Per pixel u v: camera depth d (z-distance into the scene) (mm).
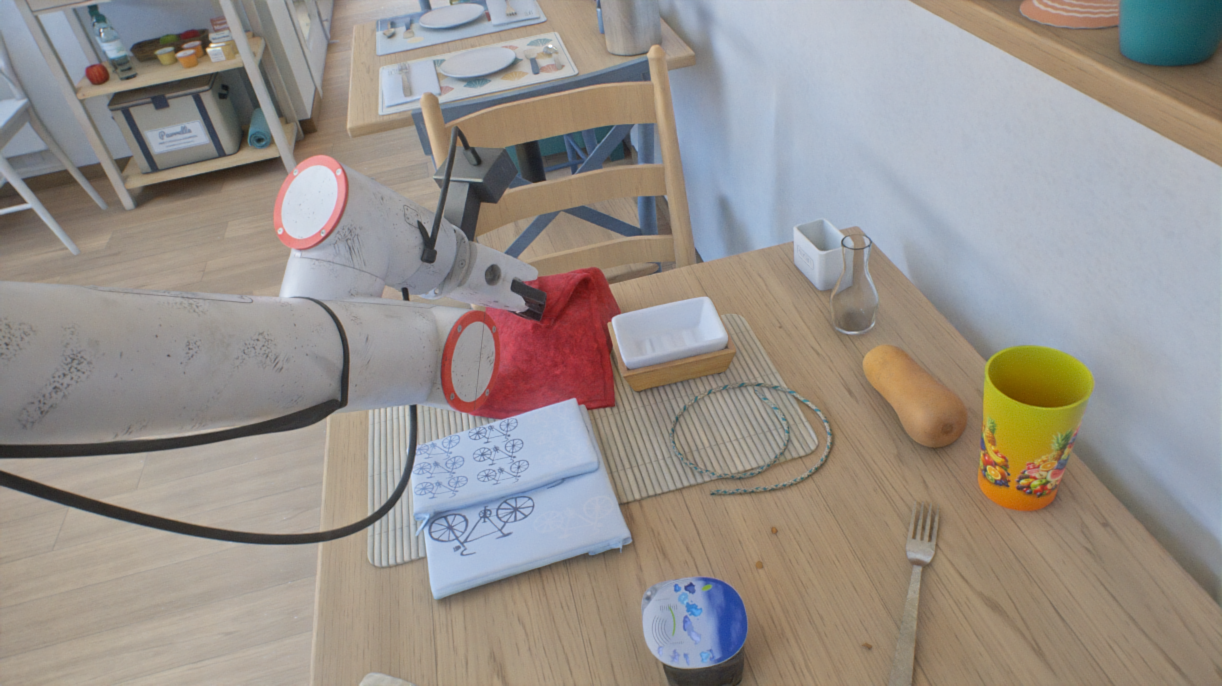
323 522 849
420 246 754
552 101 1302
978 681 637
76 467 2129
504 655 705
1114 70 705
